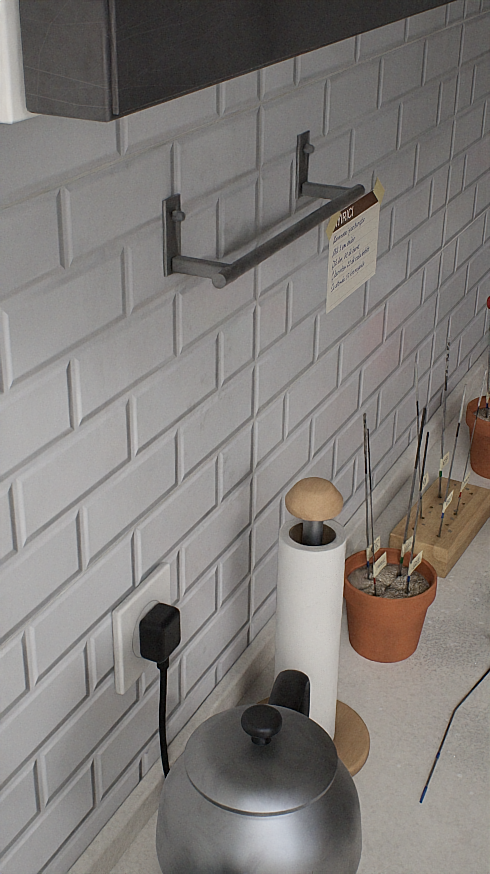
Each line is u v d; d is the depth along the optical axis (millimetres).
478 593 1390
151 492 959
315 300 1205
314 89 1087
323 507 1007
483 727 1179
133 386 893
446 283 1661
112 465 889
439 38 1393
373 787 1102
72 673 902
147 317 890
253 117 982
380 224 1342
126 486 917
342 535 1042
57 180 745
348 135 1190
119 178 811
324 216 1018
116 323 850
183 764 750
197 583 1084
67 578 864
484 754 1144
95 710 951
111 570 924
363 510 1492
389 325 1457
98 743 969
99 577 909
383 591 1253
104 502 890
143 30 214
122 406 884
